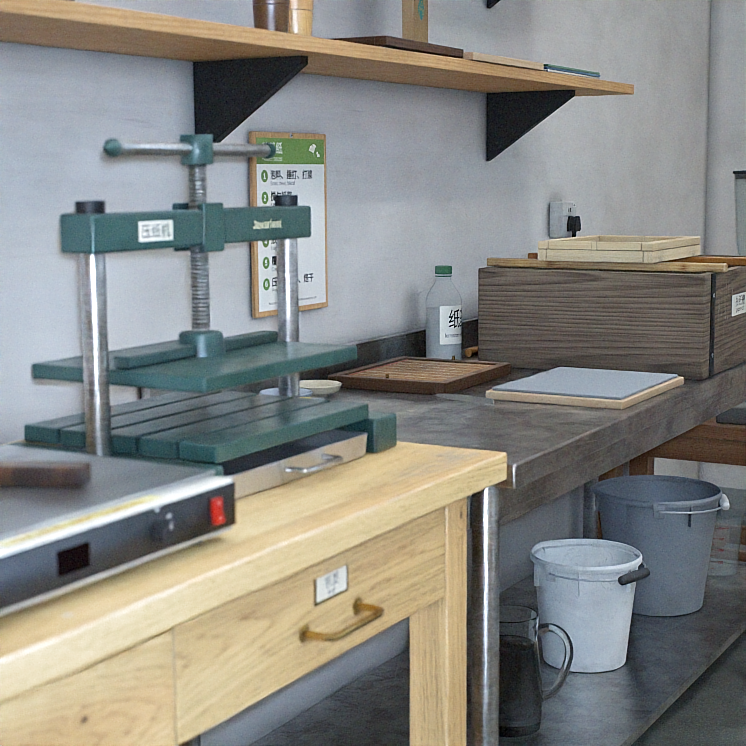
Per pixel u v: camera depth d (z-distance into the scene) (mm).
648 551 3045
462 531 1800
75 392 2005
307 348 1750
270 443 1595
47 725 1154
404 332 2808
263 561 1329
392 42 2214
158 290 2152
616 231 3836
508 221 3229
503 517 1926
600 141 3691
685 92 4269
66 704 1173
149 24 1711
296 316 1855
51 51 1919
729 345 2671
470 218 3060
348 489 1589
